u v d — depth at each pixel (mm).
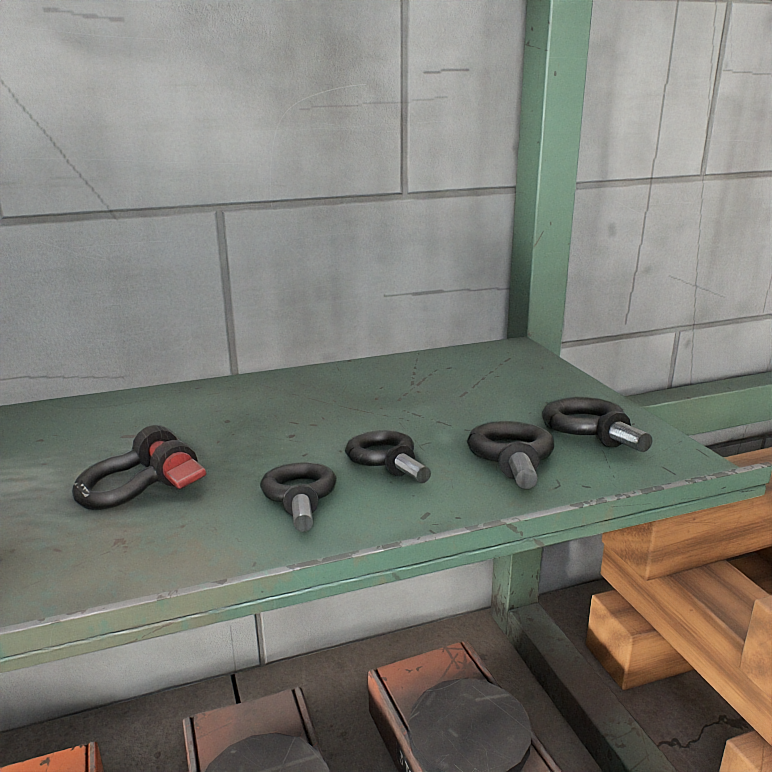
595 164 869
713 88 885
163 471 528
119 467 545
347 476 554
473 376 736
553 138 771
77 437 618
